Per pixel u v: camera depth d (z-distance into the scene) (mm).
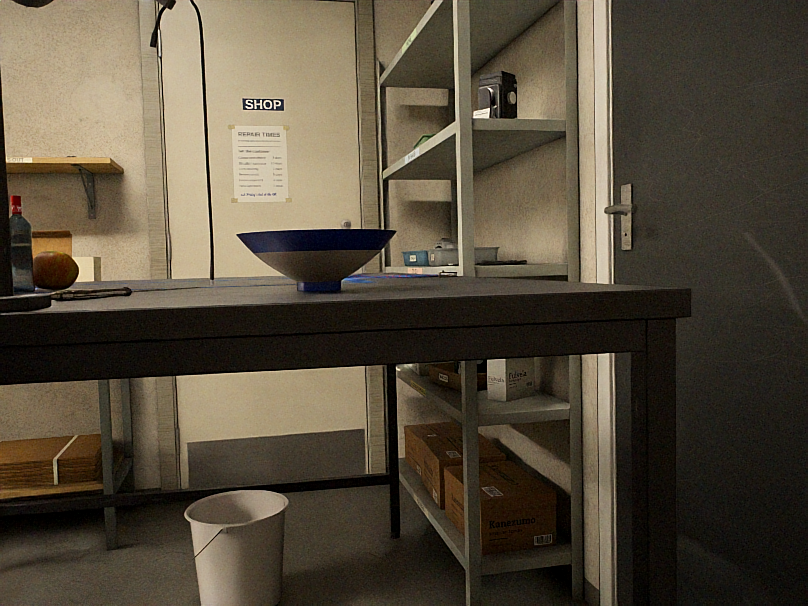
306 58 2780
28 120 2574
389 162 2874
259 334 584
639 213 1573
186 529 2454
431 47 2241
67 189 2614
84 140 2618
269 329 585
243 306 580
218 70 2710
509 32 2114
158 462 2735
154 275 2684
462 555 1866
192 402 2751
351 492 2804
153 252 2679
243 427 2799
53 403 2641
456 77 1742
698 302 1379
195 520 1925
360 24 2807
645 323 656
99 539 2384
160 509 2665
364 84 2822
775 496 1196
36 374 564
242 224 2759
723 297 1307
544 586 1954
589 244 1773
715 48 1301
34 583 2060
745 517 1271
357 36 2818
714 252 1327
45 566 2177
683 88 1400
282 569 1928
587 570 1853
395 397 2296
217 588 1807
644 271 1562
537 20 2026
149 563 2178
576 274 1822
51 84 2584
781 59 1145
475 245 2648
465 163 1742
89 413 2671
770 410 1200
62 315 556
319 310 591
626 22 1594
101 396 2258
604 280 1709
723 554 1335
